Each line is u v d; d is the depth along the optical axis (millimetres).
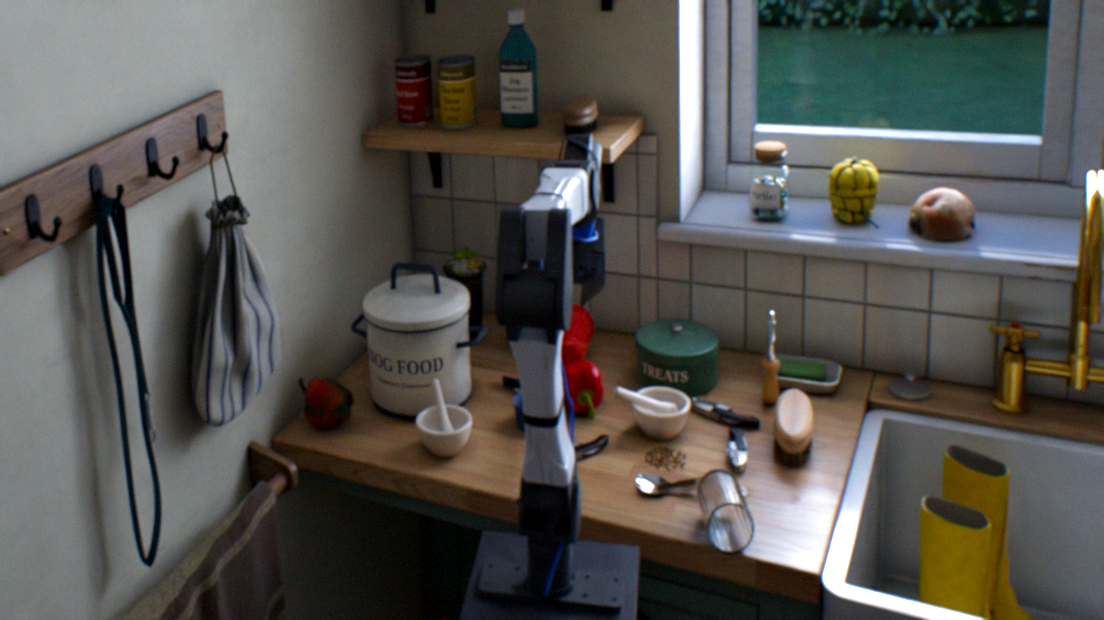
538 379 1478
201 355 1849
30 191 1532
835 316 2060
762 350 2149
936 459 1892
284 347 2123
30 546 1594
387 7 2390
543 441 1517
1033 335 1840
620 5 2167
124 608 1773
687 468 1838
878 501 1917
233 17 1932
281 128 2075
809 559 1596
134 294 1753
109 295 1705
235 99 1950
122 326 1734
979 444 1849
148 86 1755
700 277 2186
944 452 1769
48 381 1607
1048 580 1833
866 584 1811
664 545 1688
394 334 2058
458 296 2090
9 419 1548
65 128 1608
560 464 1525
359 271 2349
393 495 2000
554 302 1422
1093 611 1806
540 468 1538
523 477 1562
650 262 2237
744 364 2127
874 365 2040
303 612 2233
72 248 1633
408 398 2076
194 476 1908
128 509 1769
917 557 1942
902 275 1980
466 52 2374
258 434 2065
